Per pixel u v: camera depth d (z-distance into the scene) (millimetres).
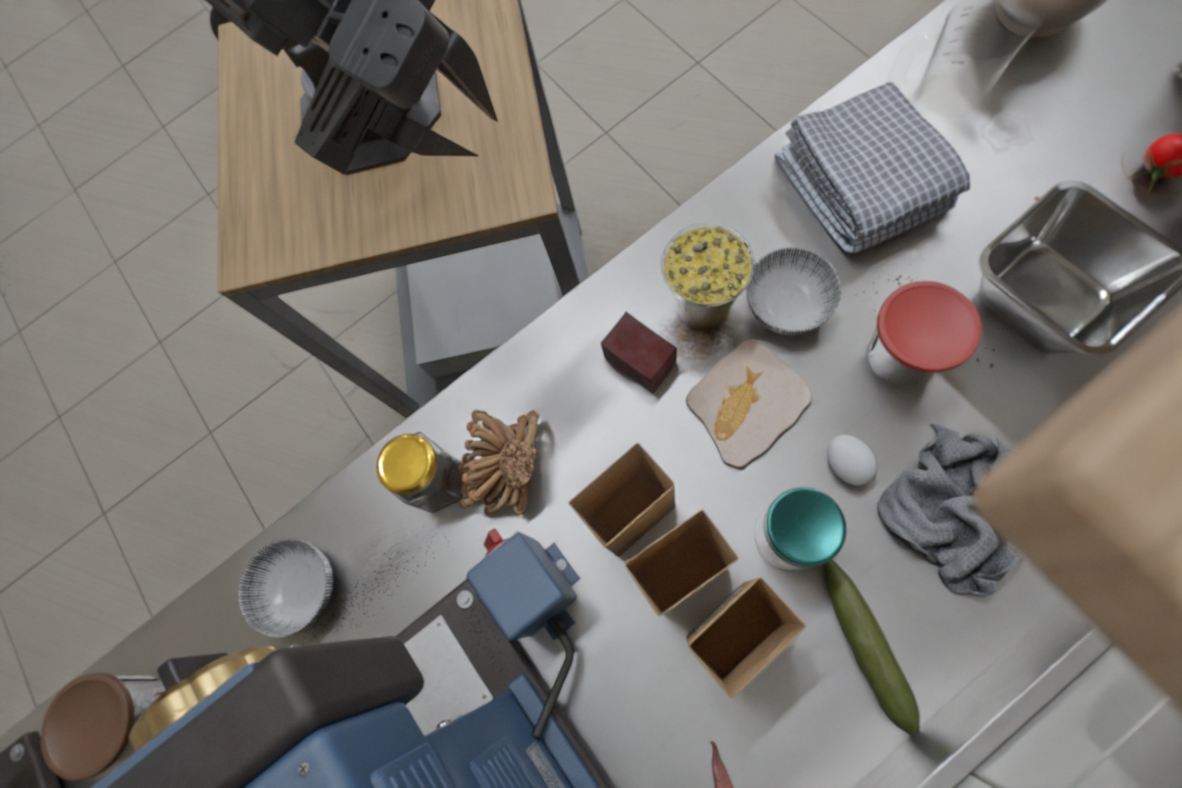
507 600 663
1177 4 863
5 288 2045
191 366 1861
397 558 796
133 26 2313
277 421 1770
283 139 984
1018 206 813
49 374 1924
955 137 853
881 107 813
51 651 1670
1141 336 746
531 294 1491
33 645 1682
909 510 711
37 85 2296
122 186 2099
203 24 2265
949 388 760
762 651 642
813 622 709
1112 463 57
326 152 431
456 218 897
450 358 1483
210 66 2200
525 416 794
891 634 694
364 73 345
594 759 683
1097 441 58
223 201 966
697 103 1874
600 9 2028
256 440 1762
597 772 668
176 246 1996
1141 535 56
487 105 490
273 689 356
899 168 778
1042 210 735
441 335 1493
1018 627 679
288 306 1041
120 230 2047
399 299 1670
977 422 745
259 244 933
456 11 1009
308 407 1768
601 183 1842
